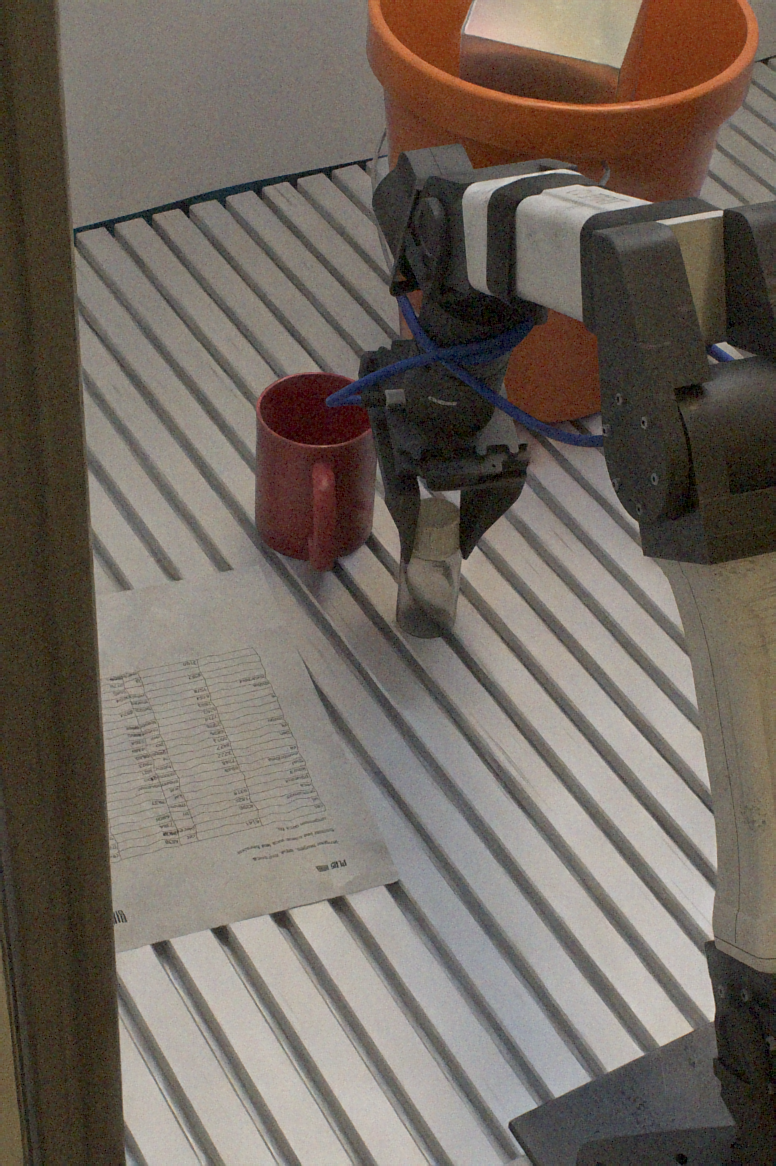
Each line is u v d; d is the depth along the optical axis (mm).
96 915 408
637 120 1272
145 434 1438
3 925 395
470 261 1036
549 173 1017
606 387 880
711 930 1139
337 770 1210
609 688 1286
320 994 1091
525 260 991
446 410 1171
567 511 1404
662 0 1448
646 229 856
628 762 1230
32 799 377
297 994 1089
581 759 1230
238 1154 1016
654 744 1257
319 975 1112
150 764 1204
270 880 1145
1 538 333
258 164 1690
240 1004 1082
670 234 855
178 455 1423
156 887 1136
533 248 980
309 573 1340
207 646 1282
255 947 1110
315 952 1110
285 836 1169
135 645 1278
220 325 1542
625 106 1266
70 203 302
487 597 1333
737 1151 953
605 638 1311
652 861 1173
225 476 1409
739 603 860
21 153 292
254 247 1625
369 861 1159
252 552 1352
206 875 1145
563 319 1396
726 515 848
